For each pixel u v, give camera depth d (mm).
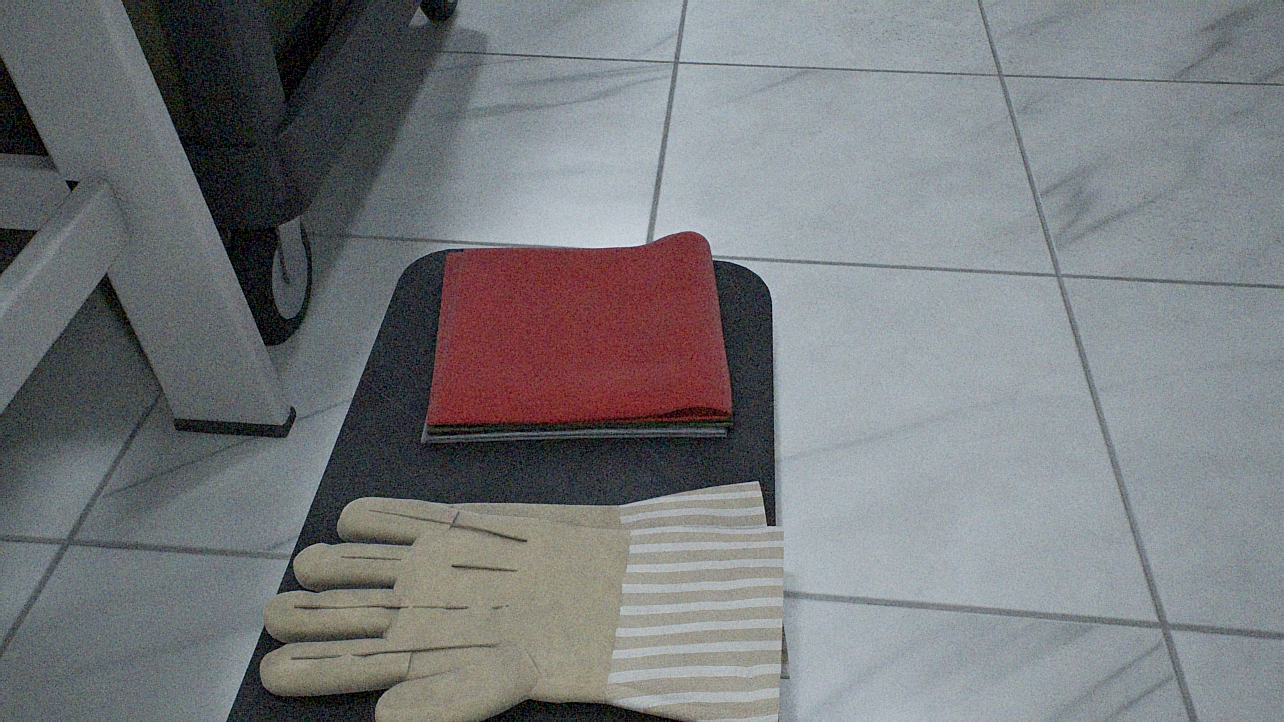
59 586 621
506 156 948
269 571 628
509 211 888
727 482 631
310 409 723
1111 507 662
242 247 704
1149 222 875
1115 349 766
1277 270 830
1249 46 1089
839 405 725
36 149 638
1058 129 978
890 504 663
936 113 1000
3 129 639
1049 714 563
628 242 857
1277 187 910
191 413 697
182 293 630
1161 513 659
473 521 580
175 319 644
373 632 534
